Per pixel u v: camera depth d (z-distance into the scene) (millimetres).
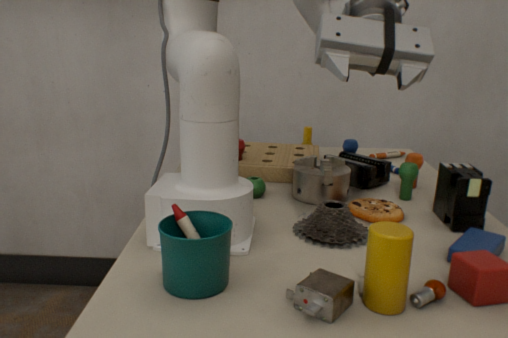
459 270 545
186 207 619
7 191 1442
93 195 1425
